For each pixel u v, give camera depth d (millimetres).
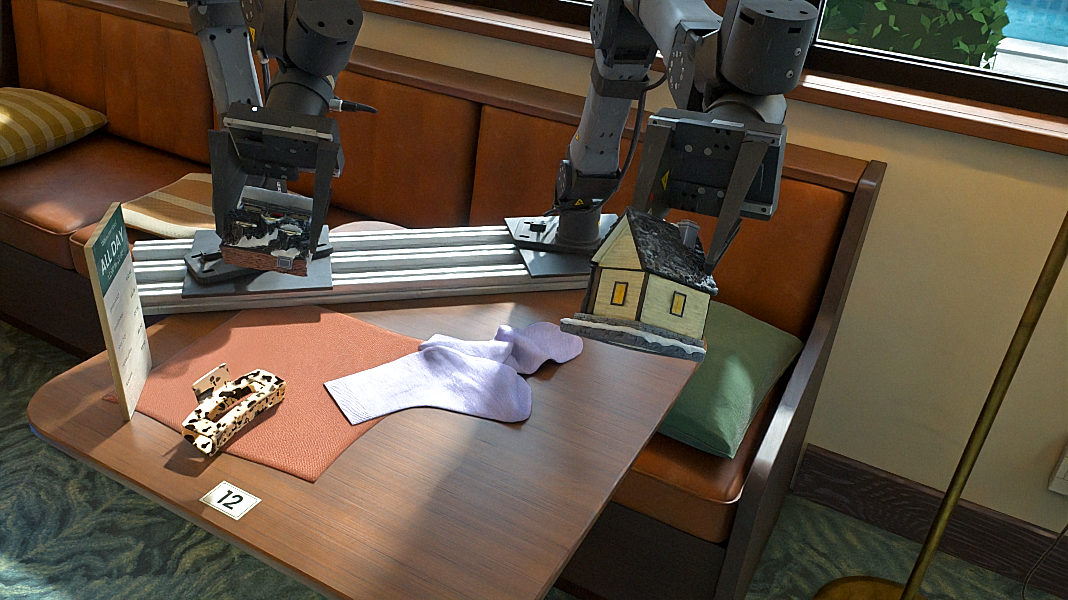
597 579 1533
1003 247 1522
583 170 1137
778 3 649
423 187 1893
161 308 1078
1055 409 1599
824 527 1867
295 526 789
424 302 1154
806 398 1500
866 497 1861
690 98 730
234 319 1083
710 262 583
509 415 941
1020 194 1472
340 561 757
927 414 1727
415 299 1159
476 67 1895
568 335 1098
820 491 1912
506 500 838
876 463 1831
